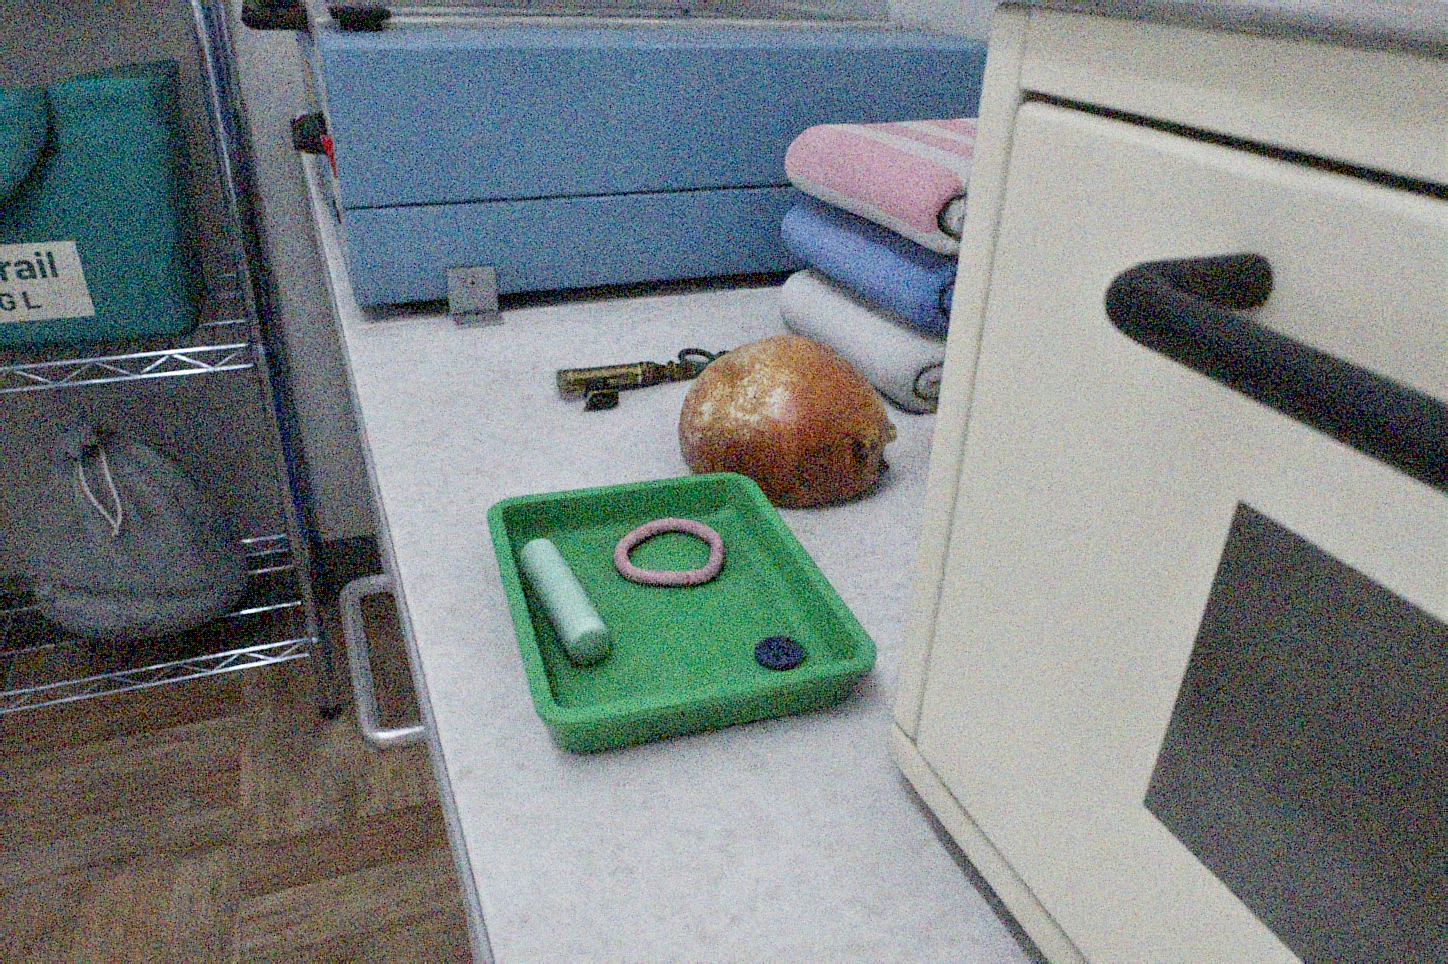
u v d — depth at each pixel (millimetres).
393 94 613
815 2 1263
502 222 673
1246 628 176
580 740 319
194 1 1057
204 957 1151
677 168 701
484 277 681
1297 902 174
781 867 291
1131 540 199
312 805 1362
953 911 279
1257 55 159
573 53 641
